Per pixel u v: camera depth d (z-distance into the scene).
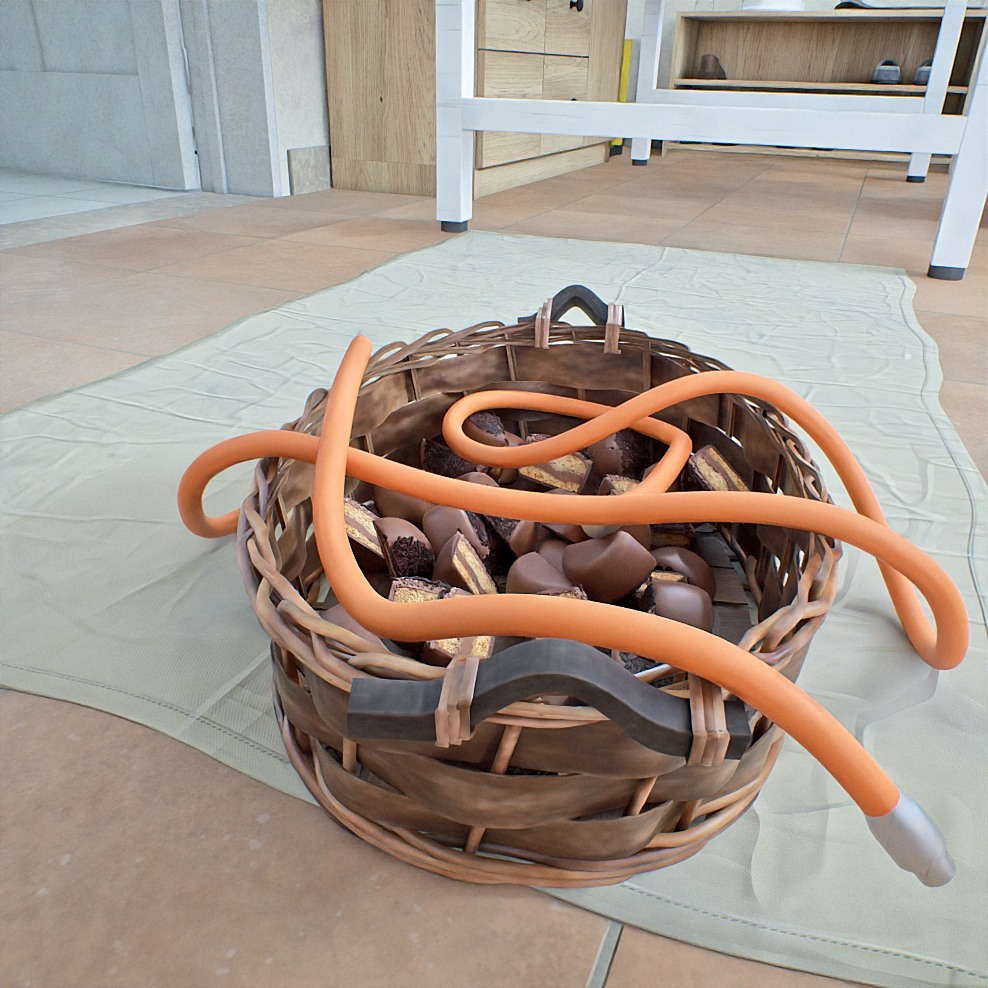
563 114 1.398
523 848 0.310
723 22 3.102
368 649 0.270
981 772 0.368
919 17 2.657
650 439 0.606
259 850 0.325
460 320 1.014
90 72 1.977
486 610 0.254
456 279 1.211
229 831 0.333
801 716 0.243
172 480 0.609
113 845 0.326
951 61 2.337
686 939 0.294
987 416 0.766
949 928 0.300
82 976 0.279
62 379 0.799
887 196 2.189
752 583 0.482
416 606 0.271
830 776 0.365
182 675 0.415
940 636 0.369
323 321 0.995
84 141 2.054
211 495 0.589
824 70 3.039
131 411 0.726
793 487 0.430
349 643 0.273
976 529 0.568
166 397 0.758
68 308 1.027
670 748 0.243
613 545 0.407
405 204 1.869
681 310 1.081
